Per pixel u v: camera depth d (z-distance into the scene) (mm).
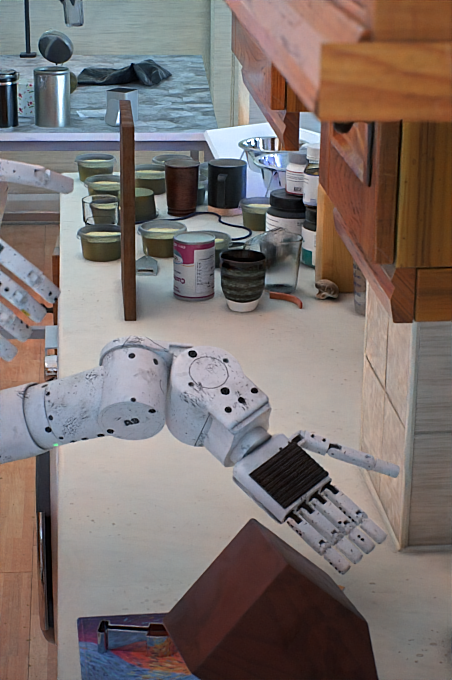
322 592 1452
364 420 2069
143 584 1769
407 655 1627
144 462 2093
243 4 824
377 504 1974
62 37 4545
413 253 1357
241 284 2673
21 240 6446
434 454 1816
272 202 3041
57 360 2742
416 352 1769
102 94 5097
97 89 5183
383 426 1943
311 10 682
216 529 1904
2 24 6402
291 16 716
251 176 3674
